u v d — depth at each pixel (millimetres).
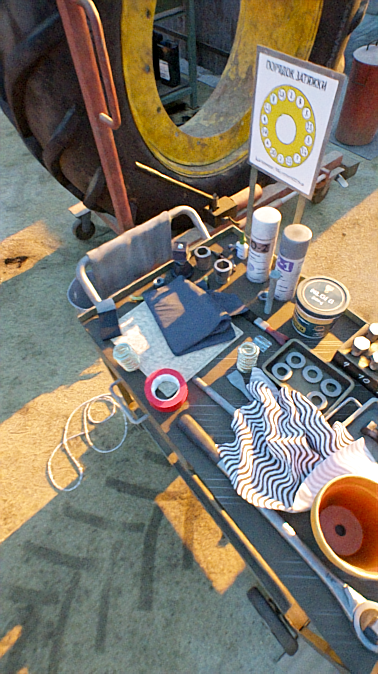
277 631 1016
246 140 1952
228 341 853
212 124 2044
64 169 1465
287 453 655
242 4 1883
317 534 521
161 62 2967
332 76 587
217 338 852
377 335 748
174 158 1732
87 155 1353
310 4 1622
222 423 746
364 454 661
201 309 866
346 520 623
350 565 519
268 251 860
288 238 757
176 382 780
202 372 816
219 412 760
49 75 1116
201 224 1068
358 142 2712
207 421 750
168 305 893
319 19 1650
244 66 1962
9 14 1037
